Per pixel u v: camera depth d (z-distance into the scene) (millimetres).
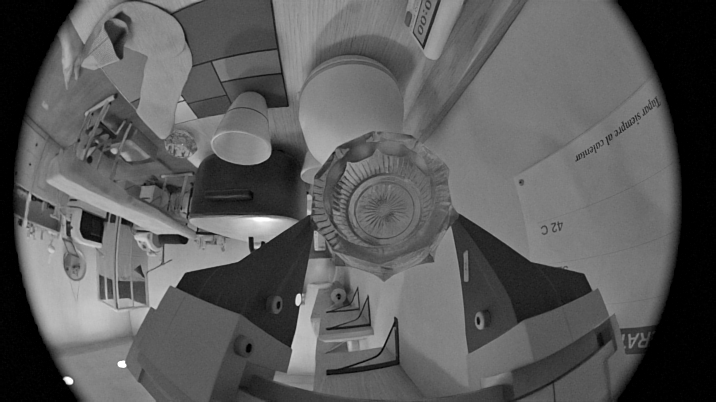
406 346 348
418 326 306
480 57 129
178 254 2246
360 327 693
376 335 611
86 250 1047
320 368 385
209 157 319
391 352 441
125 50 80
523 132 113
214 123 270
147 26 74
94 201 663
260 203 304
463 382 153
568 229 75
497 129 142
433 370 229
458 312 200
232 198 288
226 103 233
